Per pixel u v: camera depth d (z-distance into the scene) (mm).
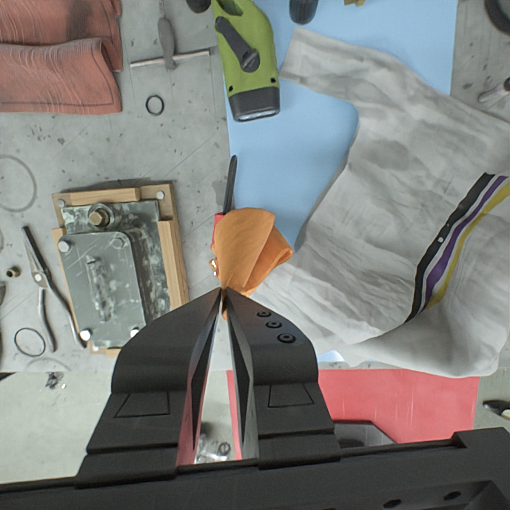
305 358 69
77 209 287
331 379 421
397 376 409
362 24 242
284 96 261
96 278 257
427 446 61
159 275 297
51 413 1569
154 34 259
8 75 266
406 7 236
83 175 298
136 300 270
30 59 248
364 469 53
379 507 52
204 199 293
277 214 289
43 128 290
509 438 61
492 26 235
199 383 95
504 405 1271
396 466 54
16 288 341
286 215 288
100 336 284
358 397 424
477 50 240
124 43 263
